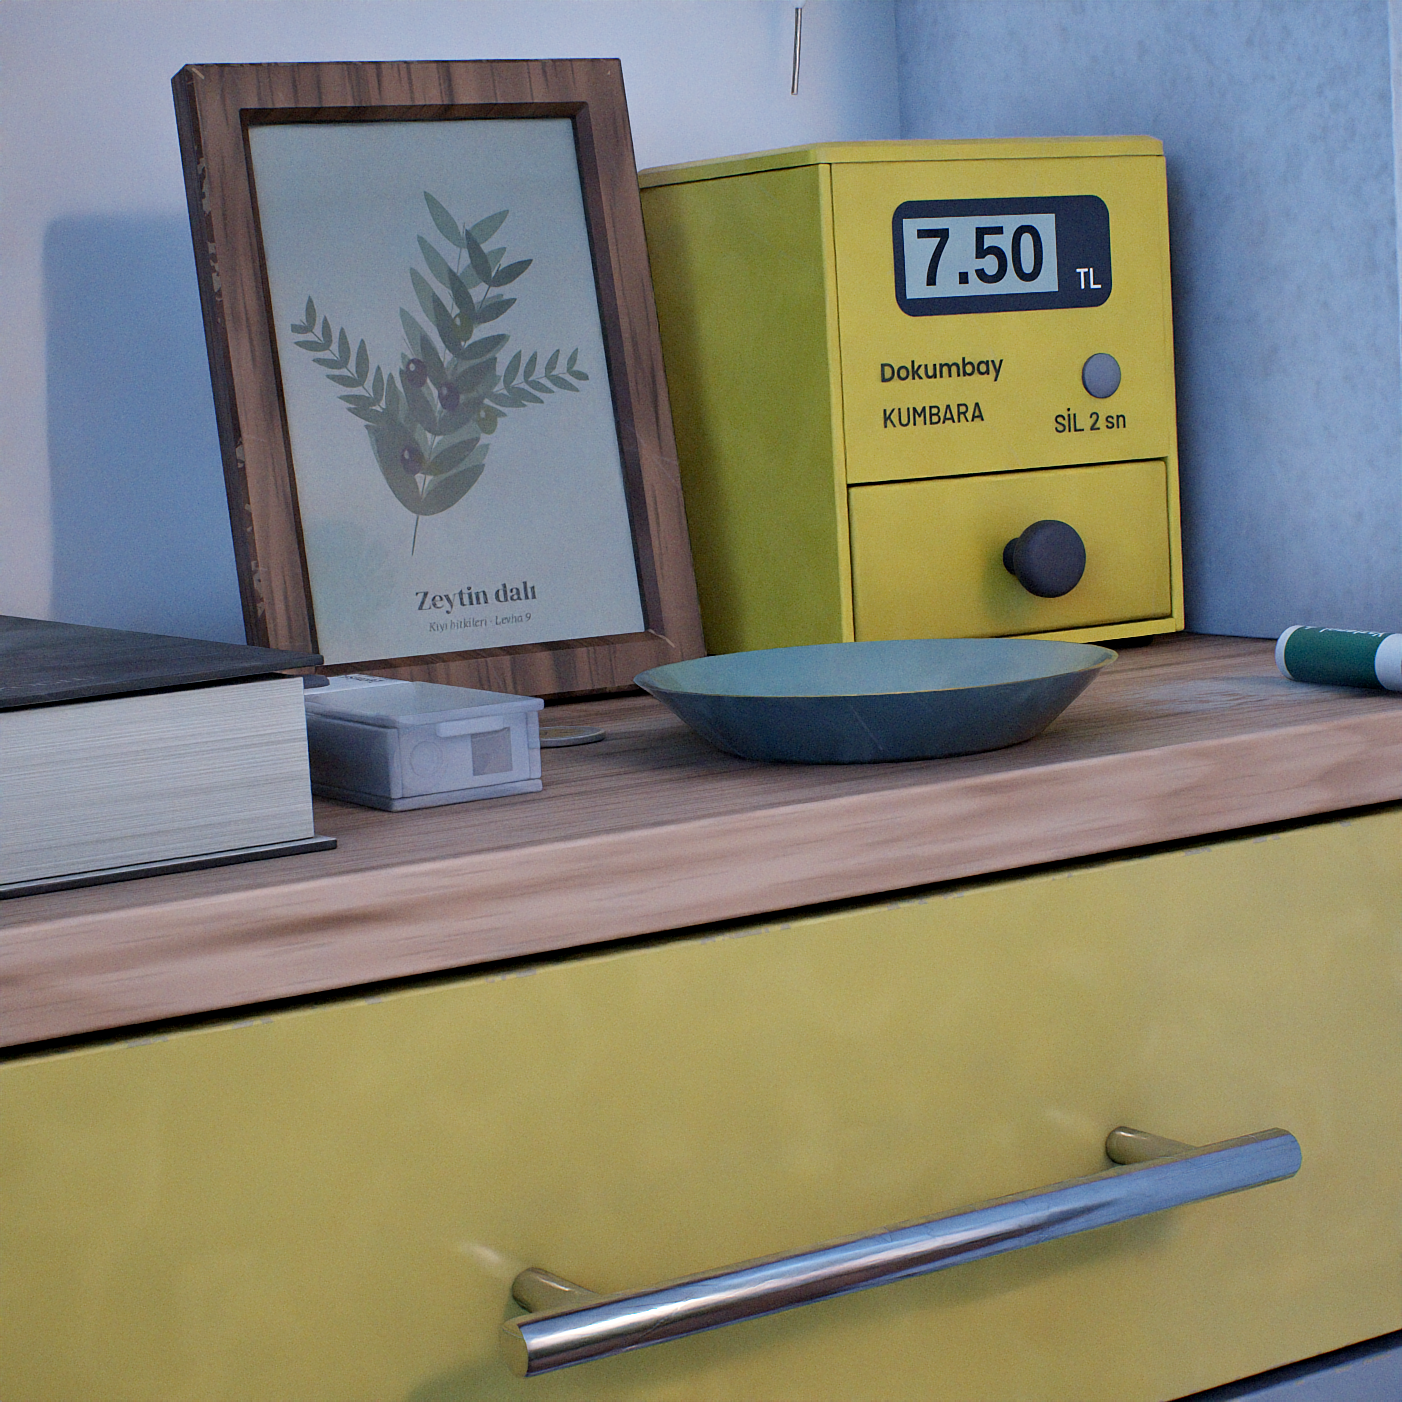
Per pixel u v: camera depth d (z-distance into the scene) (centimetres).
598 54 97.5
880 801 66.3
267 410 81.8
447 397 84.9
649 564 86.5
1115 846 70.0
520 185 86.6
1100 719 76.0
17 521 88.3
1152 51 93.0
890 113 103.8
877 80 103.4
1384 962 75.2
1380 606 87.6
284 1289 59.7
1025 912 69.0
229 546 91.9
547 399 86.2
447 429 84.8
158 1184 58.1
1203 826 71.4
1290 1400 74.5
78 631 71.1
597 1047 63.2
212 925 58.1
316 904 59.3
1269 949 73.1
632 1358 64.2
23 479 88.3
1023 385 88.1
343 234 84.0
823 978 66.1
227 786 61.7
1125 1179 66.4
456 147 85.9
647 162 98.8
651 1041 63.9
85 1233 57.4
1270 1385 74.3
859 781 68.0
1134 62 93.7
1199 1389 72.9
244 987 58.6
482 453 85.2
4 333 87.7
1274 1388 74.3
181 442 90.9
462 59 95.0
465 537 84.7
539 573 85.5
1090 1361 71.0
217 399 82.4
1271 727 72.8
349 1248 60.4
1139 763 70.2
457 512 84.6
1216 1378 73.2
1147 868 70.8
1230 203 90.9
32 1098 56.6
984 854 68.0
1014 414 88.0
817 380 85.5
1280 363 89.9
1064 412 88.9
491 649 84.2
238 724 61.8
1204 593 93.8
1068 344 88.8
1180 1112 71.9
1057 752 70.7
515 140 86.7
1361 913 74.6
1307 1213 74.4
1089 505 89.5
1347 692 78.4
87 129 88.6
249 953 58.6
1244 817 72.1
